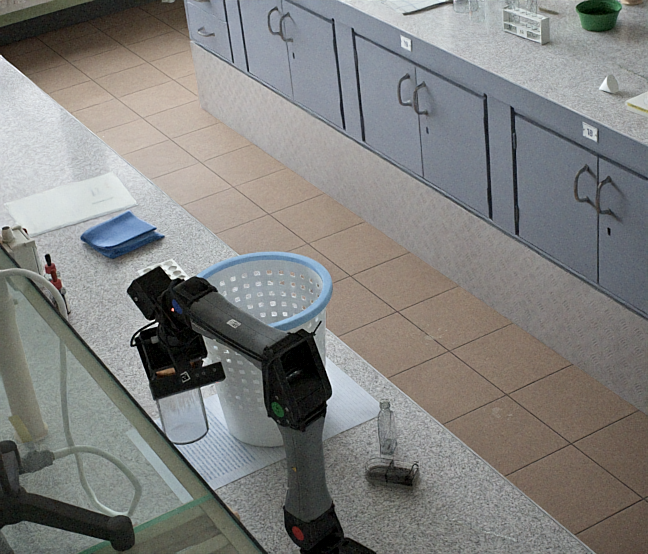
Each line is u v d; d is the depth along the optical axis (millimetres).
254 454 2589
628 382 3997
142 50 6923
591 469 3793
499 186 4240
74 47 7065
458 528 2354
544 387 4138
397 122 4667
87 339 3001
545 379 4172
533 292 4282
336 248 4995
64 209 3548
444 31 4323
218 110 6055
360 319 4571
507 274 4382
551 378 4173
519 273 4316
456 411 4084
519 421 4010
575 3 4407
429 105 4441
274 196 5399
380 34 4508
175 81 6525
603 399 4056
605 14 4136
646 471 3760
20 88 4300
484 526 2351
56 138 3941
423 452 2540
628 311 3873
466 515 2380
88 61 6873
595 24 4168
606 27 4175
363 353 4398
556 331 4244
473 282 4593
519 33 4208
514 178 4161
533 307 4313
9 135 3996
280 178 5528
